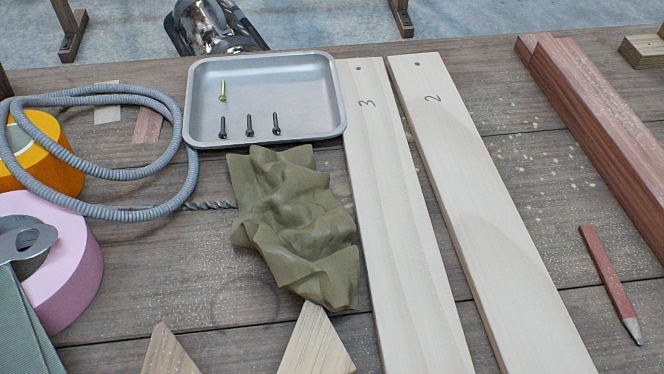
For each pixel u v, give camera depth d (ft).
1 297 1.226
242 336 1.391
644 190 1.573
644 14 7.102
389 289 1.431
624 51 2.234
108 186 1.747
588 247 1.569
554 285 1.441
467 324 1.414
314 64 2.167
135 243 1.592
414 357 1.302
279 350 1.365
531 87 2.103
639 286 1.492
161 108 1.940
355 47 2.290
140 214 1.523
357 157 1.769
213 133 1.911
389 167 1.738
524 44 2.181
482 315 1.411
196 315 1.432
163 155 1.764
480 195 1.657
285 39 6.684
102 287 1.490
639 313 1.435
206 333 1.397
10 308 1.209
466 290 1.484
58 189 1.626
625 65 2.204
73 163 1.543
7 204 1.473
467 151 1.789
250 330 1.402
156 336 1.287
